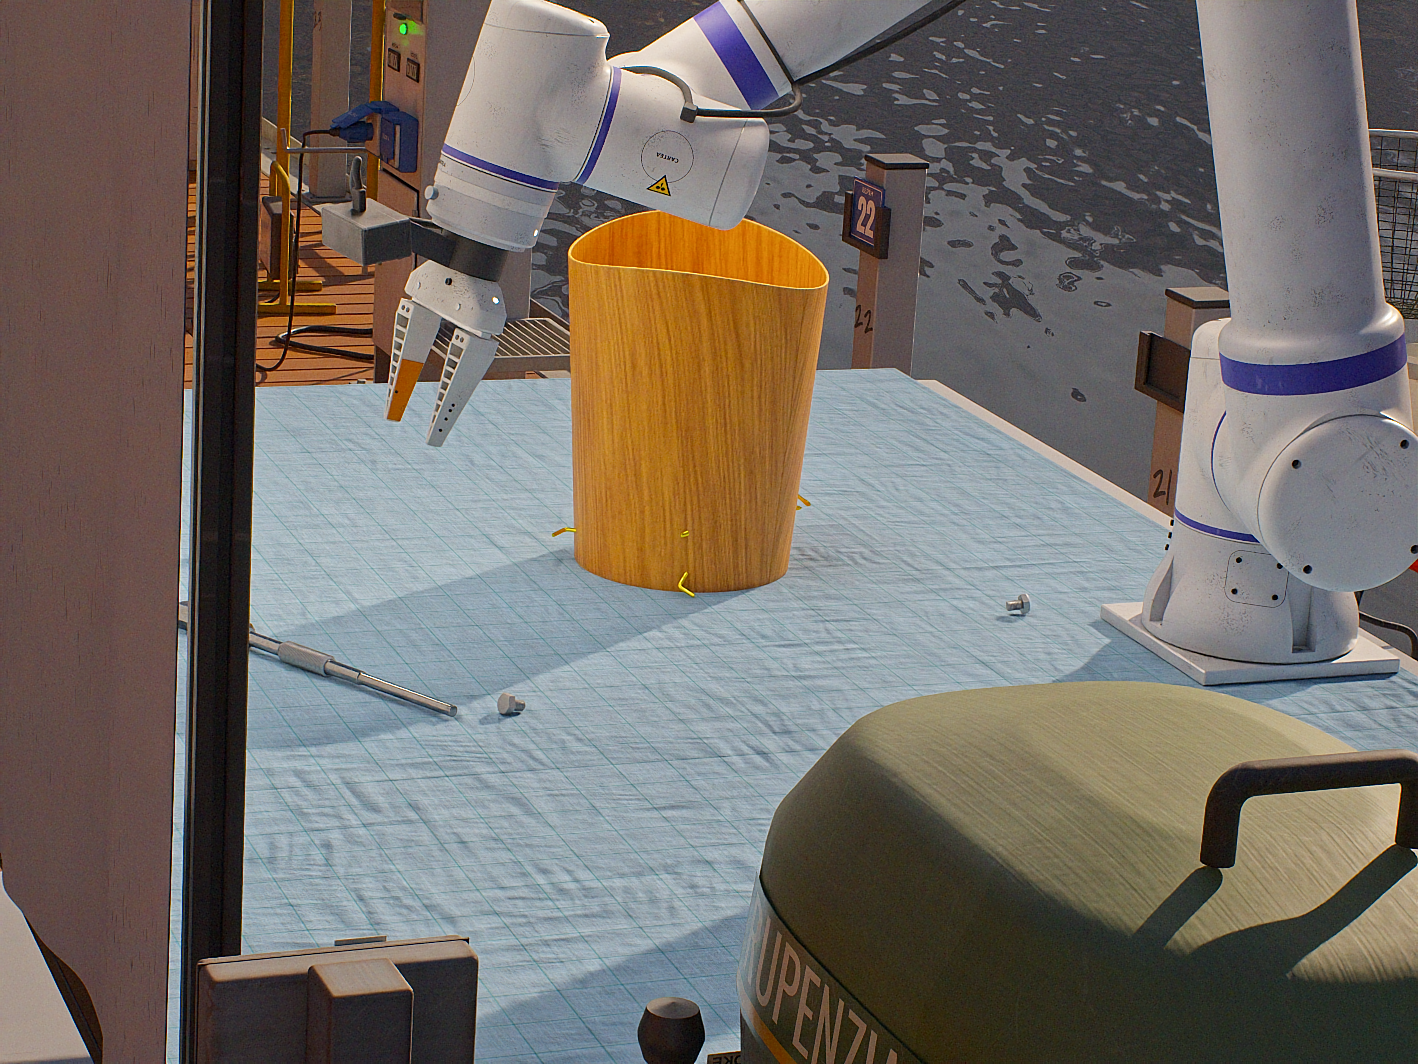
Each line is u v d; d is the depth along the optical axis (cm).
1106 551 353.0
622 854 264.5
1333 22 285.7
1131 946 133.6
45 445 231.6
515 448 377.7
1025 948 136.4
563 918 251.7
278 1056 161.1
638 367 324.2
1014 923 137.4
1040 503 369.2
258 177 193.5
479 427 385.5
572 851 264.5
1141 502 373.3
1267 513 294.2
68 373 226.3
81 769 231.6
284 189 782.1
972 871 141.0
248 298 195.2
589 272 325.4
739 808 275.6
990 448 390.4
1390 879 138.5
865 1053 143.8
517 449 377.4
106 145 214.6
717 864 263.8
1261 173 289.3
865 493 368.8
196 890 204.2
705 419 324.8
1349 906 136.3
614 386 326.2
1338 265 291.0
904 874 144.6
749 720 296.1
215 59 190.8
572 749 286.4
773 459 329.6
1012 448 391.0
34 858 242.2
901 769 149.9
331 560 333.5
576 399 332.1
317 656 300.0
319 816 268.3
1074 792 144.0
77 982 239.9
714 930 251.3
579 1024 234.2
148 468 202.4
